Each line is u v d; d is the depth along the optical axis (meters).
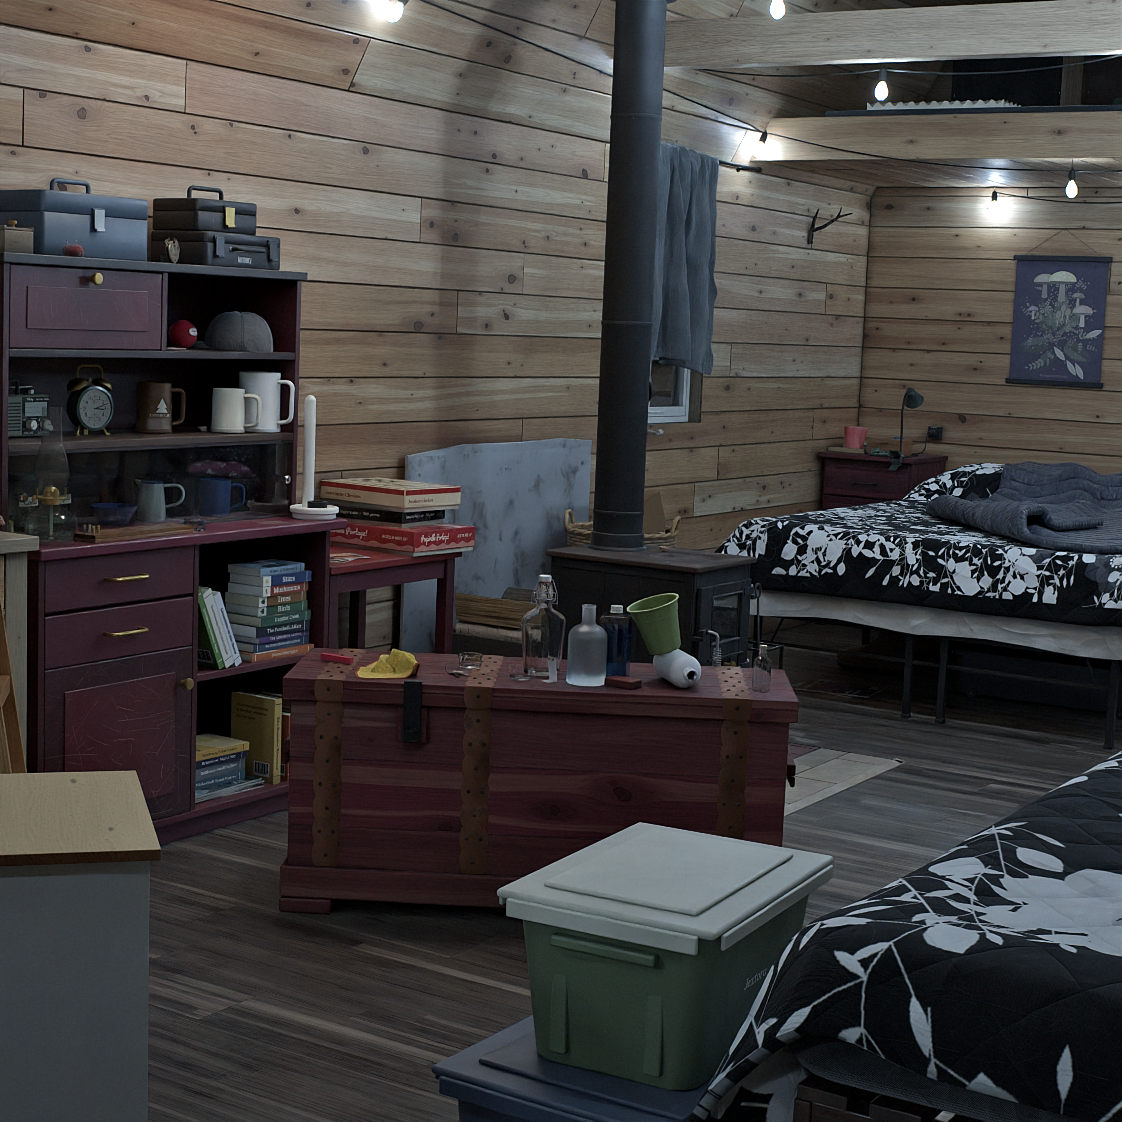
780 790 4.050
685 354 6.976
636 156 5.573
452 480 6.053
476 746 4.058
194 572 4.547
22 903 2.485
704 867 2.562
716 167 7.193
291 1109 3.086
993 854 2.571
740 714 4.015
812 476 8.436
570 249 6.576
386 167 5.671
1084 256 8.150
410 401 5.891
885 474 8.284
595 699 4.023
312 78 5.337
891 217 8.625
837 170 7.876
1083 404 8.221
